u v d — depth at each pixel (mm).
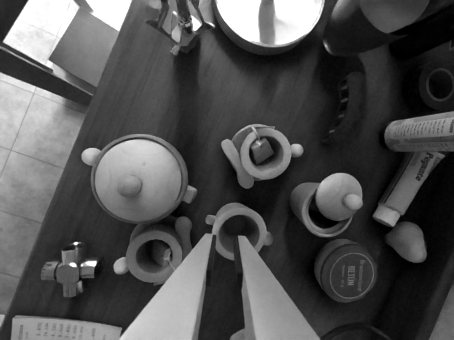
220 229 193
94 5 912
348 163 242
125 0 927
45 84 322
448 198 238
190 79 213
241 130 211
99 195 140
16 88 892
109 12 921
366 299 256
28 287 205
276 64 224
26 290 205
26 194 922
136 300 220
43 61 899
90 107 203
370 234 251
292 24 218
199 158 219
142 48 205
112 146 144
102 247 212
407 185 227
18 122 901
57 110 918
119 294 217
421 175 228
